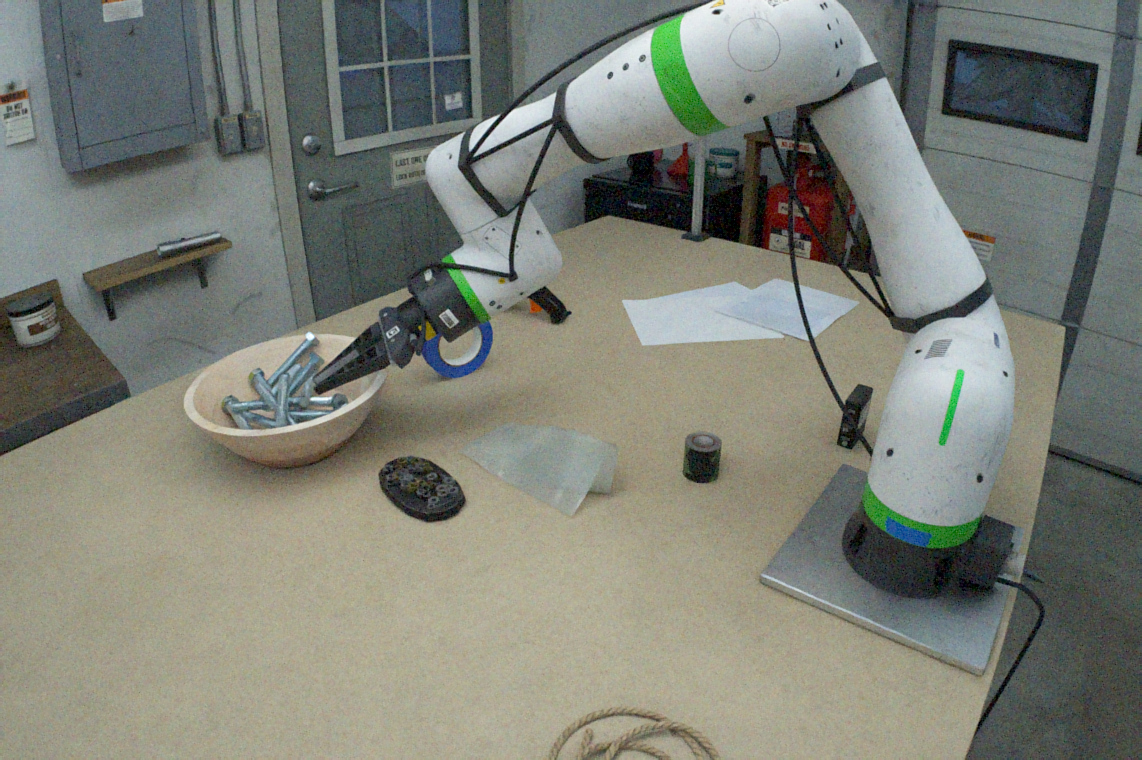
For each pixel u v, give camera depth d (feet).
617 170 9.385
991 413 1.899
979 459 1.954
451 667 2.043
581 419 3.386
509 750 1.776
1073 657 4.993
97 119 4.289
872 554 2.272
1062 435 7.691
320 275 6.835
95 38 4.057
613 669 2.044
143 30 4.328
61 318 4.519
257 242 6.152
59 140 4.308
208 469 2.958
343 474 2.961
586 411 3.454
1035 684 4.812
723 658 2.071
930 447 1.994
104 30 4.089
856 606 2.185
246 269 6.142
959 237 2.382
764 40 1.818
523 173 2.569
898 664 1.992
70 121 4.126
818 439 3.199
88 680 1.833
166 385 3.681
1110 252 6.621
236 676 1.944
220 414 3.029
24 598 2.110
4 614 2.017
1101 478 7.316
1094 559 6.071
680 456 3.097
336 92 6.283
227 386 3.176
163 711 1.781
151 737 1.687
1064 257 7.020
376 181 7.027
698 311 4.585
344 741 1.770
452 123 7.538
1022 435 3.167
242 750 1.700
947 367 1.988
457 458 3.086
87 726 1.673
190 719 1.771
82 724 1.675
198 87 4.850
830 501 2.709
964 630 2.039
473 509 2.763
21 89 3.989
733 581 2.384
